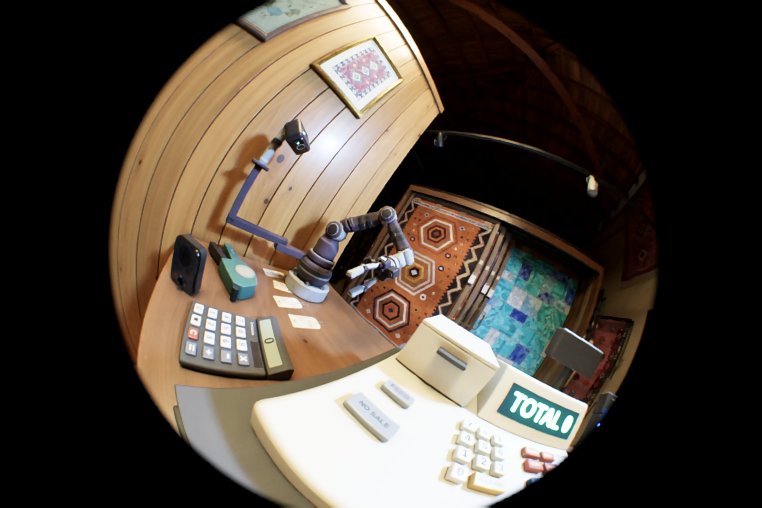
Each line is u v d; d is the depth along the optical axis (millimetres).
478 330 1549
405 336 1631
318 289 537
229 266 293
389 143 722
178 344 78
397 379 145
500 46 688
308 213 603
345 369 175
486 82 1727
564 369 114
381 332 1779
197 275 172
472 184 5292
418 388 141
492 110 2350
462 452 50
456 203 1761
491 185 4822
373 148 675
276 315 335
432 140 4637
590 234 1763
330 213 679
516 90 1417
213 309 177
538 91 1005
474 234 1623
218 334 152
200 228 303
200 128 172
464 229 1698
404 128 736
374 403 97
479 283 1518
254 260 492
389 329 1746
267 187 440
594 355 76
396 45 388
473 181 5157
